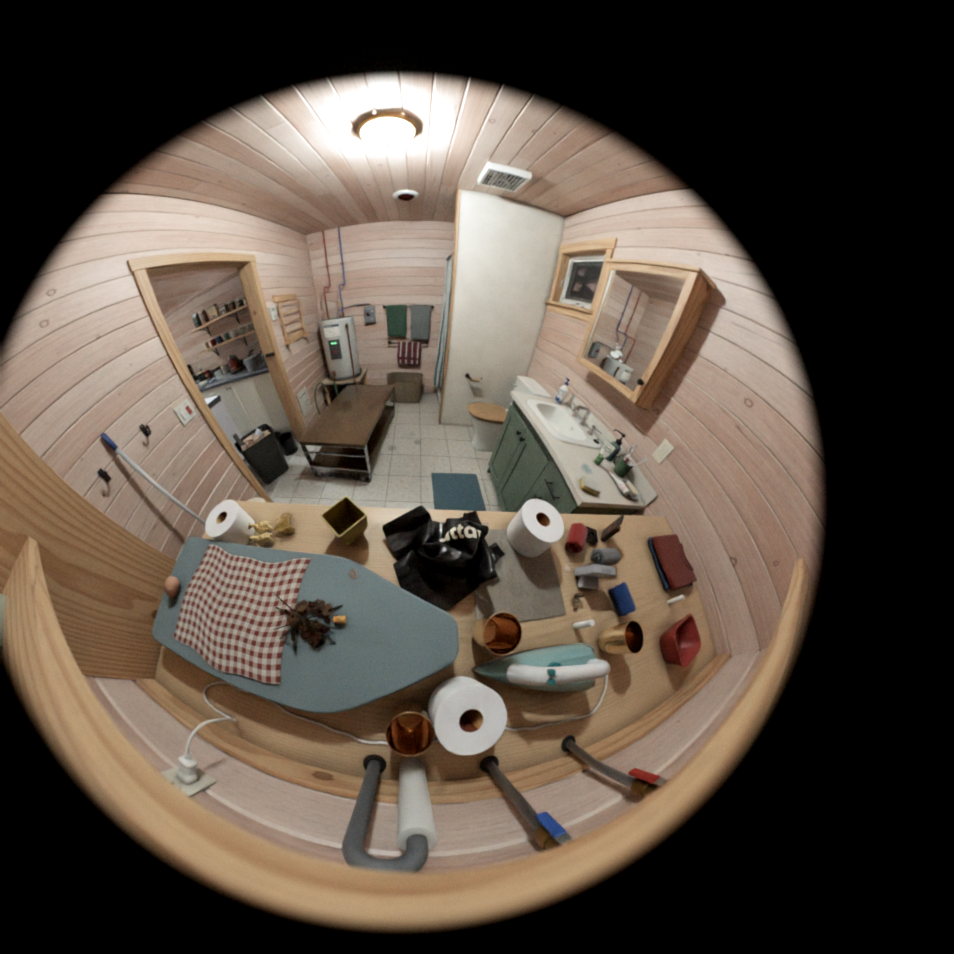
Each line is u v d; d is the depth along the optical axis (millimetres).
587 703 245
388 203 771
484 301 1280
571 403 1182
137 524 551
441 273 1625
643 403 561
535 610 401
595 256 512
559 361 1239
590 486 679
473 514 480
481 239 841
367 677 282
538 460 1029
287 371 1737
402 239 1312
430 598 420
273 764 181
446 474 1922
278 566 403
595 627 351
